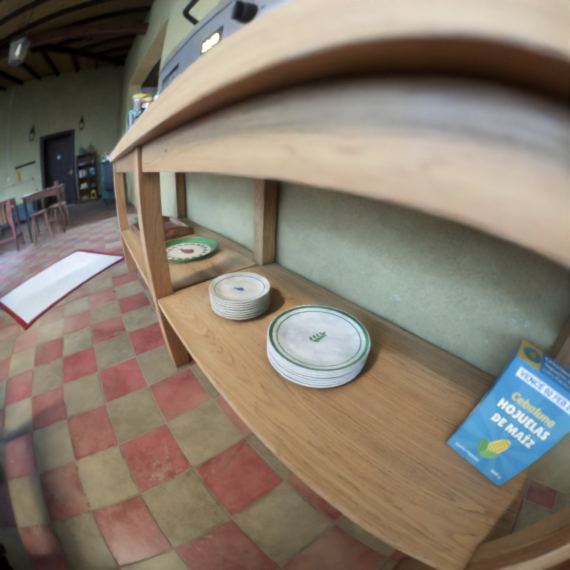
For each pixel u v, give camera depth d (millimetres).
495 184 84
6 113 2040
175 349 880
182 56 330
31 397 541
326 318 650
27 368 652
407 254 658
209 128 249
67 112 3644
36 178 3762
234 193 1220
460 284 560
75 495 317
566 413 157
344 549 355
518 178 74
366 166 133
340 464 343
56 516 207
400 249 670
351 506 269
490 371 527
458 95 80
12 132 2522
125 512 351
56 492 284
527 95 53
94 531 244
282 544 372
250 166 212
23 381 582
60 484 319
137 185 589
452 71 75
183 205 1749
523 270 419
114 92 4382
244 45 117
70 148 4415
